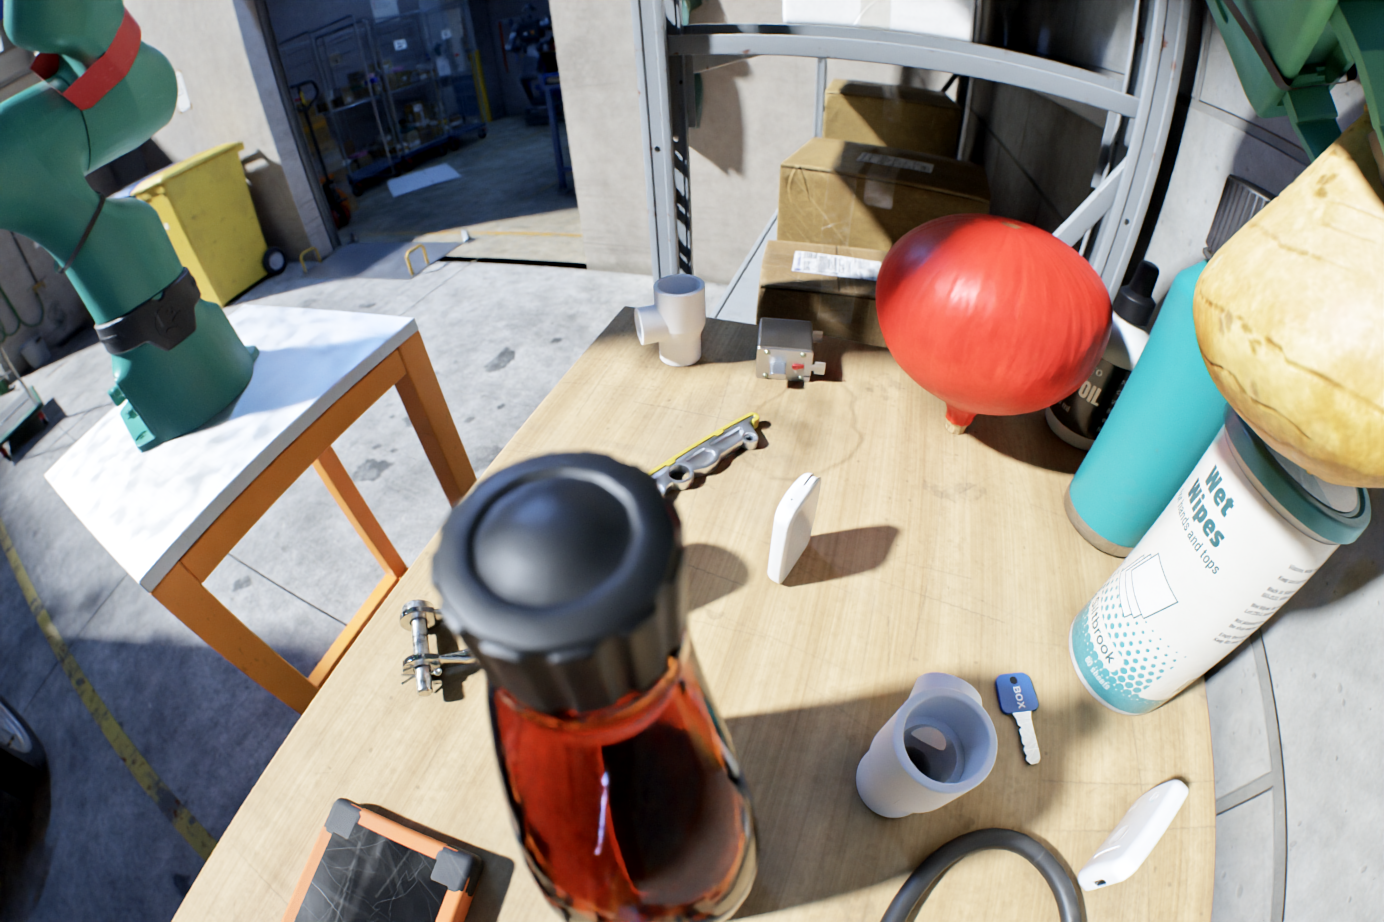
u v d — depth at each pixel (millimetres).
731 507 341
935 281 272
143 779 946
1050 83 326
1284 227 75
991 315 250
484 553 62
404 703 262
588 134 2107
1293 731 131
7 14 132
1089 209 374
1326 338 63
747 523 331
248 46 2239
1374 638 94
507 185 4017
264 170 2890
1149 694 193
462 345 2202
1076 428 340
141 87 296
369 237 3512
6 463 2113
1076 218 386
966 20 559
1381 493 104
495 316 2357
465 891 186
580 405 428
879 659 260
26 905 598
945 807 203
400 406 1933
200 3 2020
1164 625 175
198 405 459
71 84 238
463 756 241
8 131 199
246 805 218
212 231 2719
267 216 3195
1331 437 68
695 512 341
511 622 55
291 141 2808
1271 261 79
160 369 420
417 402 613
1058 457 346
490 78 6667
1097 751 203
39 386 2848
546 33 6126
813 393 416
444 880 187
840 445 373
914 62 370
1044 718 222
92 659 1190
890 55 374
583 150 2170
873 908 177
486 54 6409
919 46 383
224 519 400
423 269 2876
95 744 994
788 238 861
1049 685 233
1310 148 79
